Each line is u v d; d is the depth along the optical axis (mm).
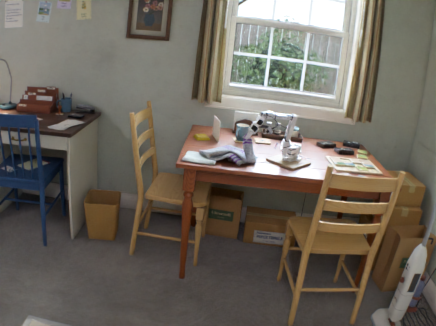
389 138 2804
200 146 2327
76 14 2652
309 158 2310
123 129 2909
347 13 2640
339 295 2260
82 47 2729
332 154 2439
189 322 1958
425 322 1990
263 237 2760
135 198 3068
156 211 3091
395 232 2263
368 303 2184
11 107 2730
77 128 2421
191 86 2779
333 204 1765
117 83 2801
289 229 2242
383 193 2053
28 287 2019
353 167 2224
